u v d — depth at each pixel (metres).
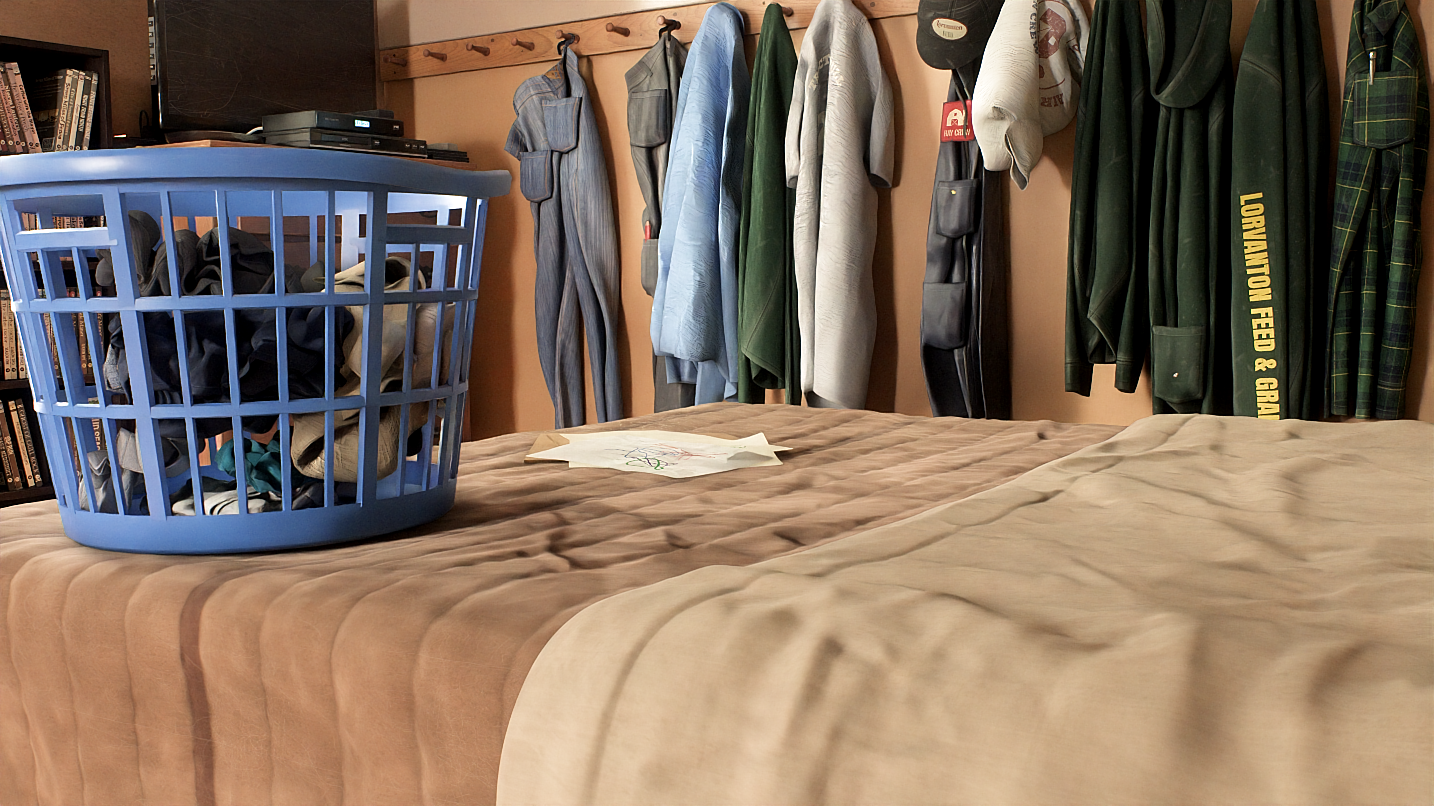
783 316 3.129
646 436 2.155
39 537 1.463
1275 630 0.862
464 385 1.534
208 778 1.222
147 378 1.307
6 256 1.382
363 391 1.372
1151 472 1.726
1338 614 0.967
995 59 2.696
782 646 0.906
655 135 3.286
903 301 3.096
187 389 1.306
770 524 1.470
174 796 1.246
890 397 3.131
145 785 1.269
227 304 1.293
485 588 1.125
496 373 3.796
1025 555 1.235
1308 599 1.029
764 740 0.848
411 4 3.849
